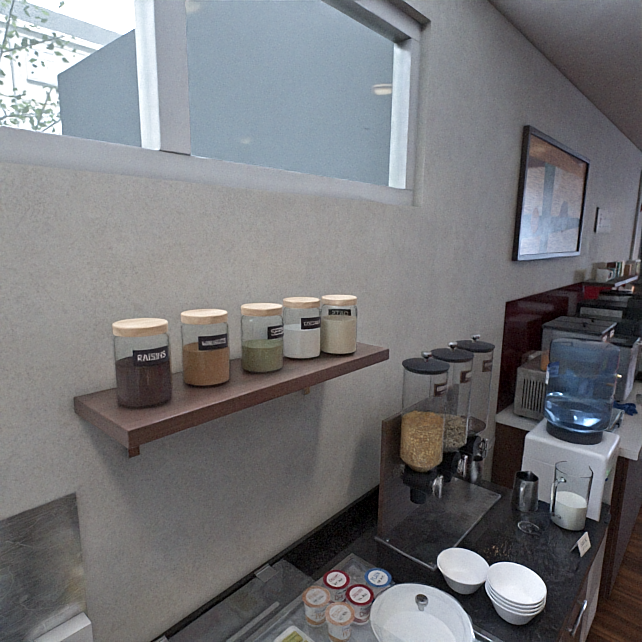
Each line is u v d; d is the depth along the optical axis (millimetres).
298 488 1310
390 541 1419
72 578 848
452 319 1922
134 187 841
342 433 1437
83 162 802
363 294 1422
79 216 777
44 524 798
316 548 1381
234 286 1043
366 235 1393
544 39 2121
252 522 1188
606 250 4126
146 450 931
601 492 1889
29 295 737
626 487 2160
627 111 3297
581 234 3247
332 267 1293
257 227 1070
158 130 898
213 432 1053
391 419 1383
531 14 1886
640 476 2686
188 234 937
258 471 1180
